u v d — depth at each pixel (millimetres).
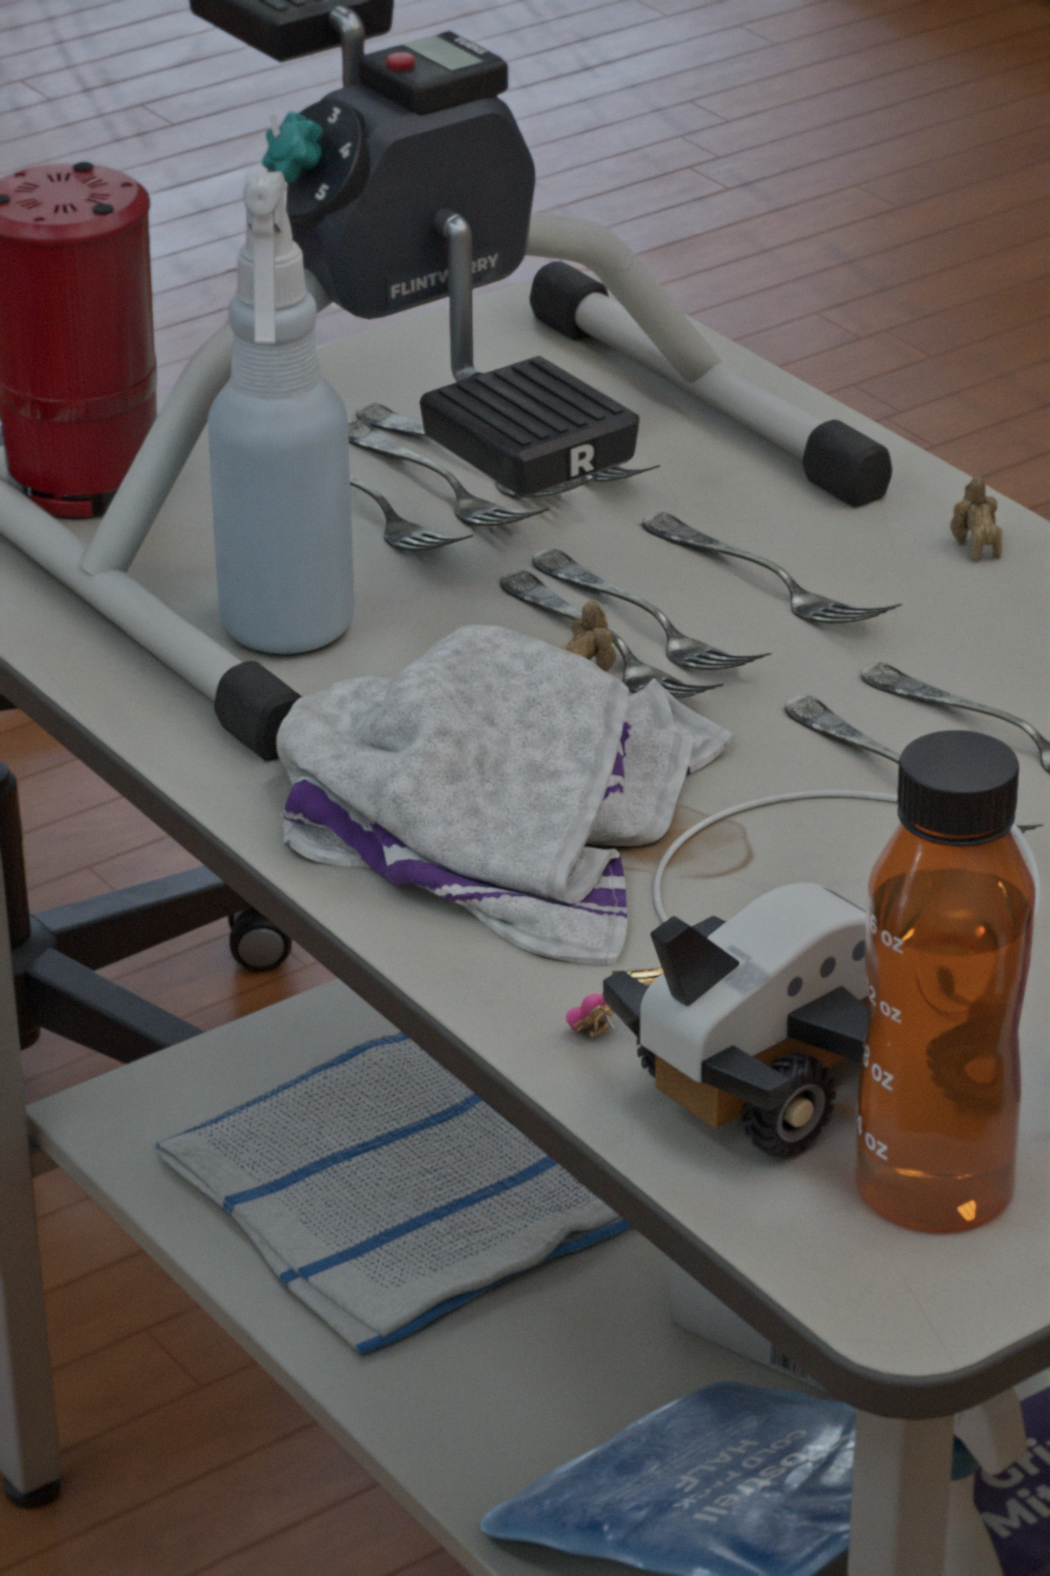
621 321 2353
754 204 4358
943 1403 1598
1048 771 1973
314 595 2057
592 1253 2350
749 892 1887
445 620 2110
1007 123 4543
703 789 1965
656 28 4802
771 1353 2252
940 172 4426
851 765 1982
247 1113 2455
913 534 2184
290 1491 2614
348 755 1908
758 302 4146
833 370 4009
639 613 2114
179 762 1992
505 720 1924
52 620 2115
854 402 3948
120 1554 2565
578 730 1928
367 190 2061
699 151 4483
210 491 2237
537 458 2044
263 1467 2634
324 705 1970
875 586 2136
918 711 2025
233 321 1995
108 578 2093
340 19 2110
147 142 4524
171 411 2088
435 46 2101
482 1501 2169
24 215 2123
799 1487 2041
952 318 4108
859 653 2076
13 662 2078
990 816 1567
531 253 2181
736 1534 2006
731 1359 2267
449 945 1852
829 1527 1973
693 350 2281
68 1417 2679
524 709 1931
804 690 2044
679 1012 1681
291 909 1887
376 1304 2295
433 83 2064
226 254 4263
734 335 4079
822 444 2213
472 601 2127
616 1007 1721
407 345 2392
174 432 2088
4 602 2132
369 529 2196
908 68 4686
